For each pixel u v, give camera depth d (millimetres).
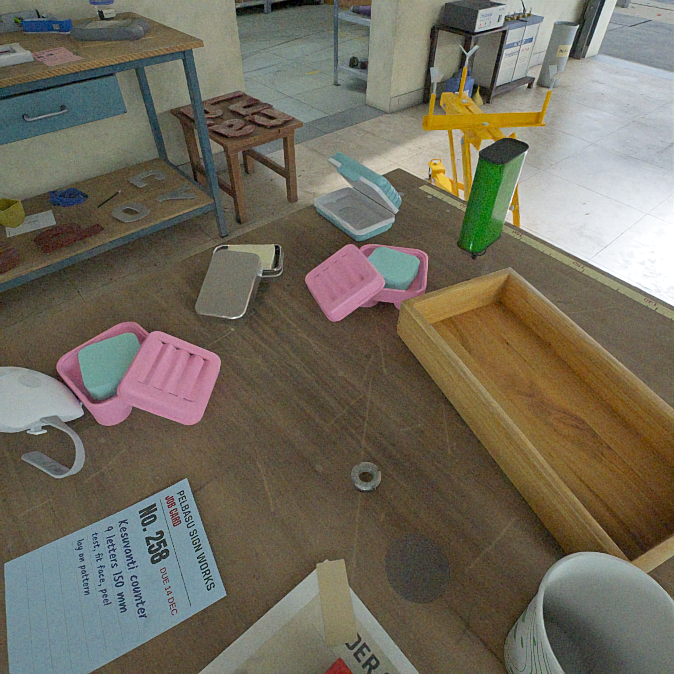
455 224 682
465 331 510
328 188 2362
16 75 1224
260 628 313
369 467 396
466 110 1884
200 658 304
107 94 1411
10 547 352
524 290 503
